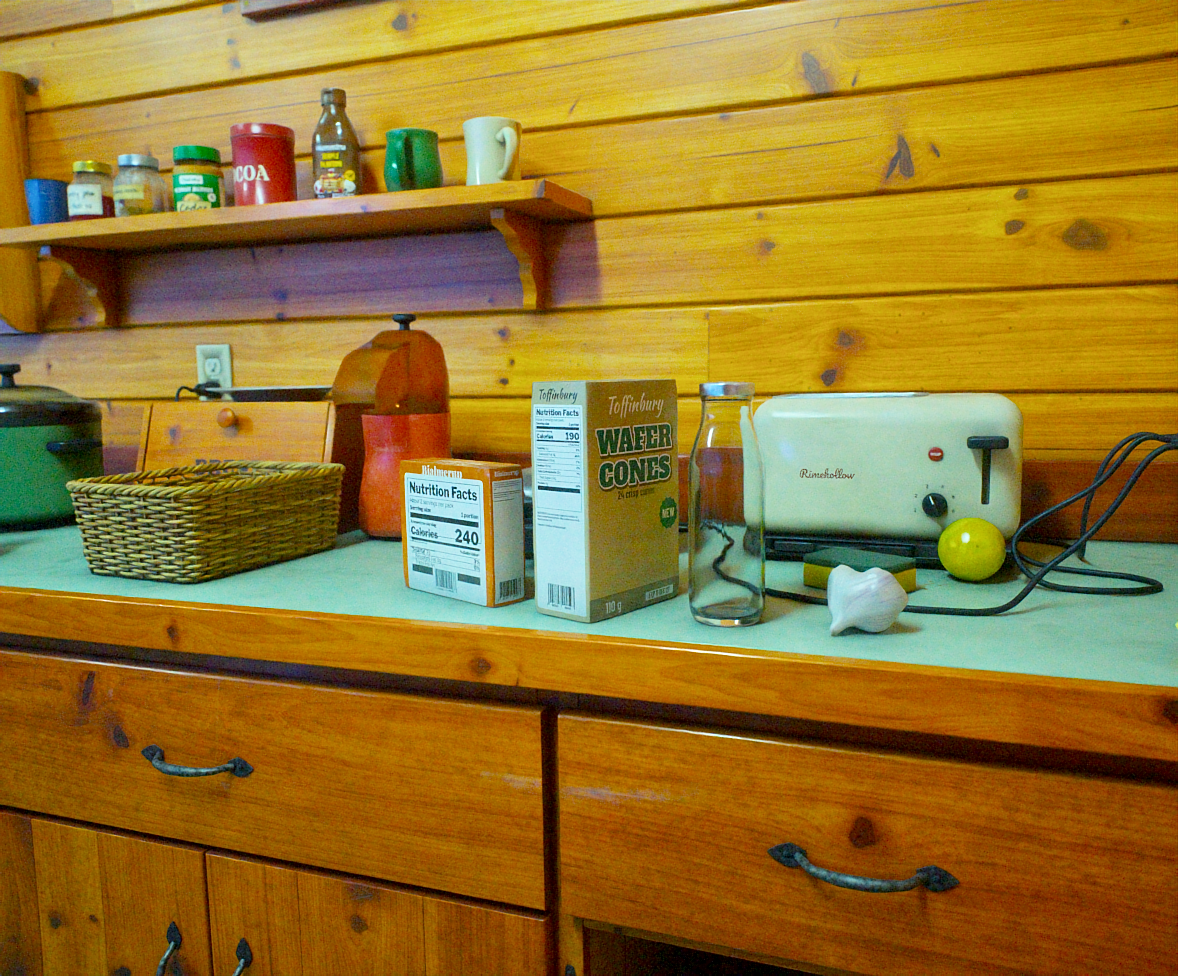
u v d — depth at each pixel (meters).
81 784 1.069
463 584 0.954
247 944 1.010
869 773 0.758
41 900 1.115
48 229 1.572
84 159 1.751
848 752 0.763
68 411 1.470
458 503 0.946
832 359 1.330
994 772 0.725
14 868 1.125
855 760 0.761
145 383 1.765
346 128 1.463
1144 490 1.199
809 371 1.342
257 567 1.152
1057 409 1.240
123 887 1.066
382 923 0.945
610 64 1.389
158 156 1.692
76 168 1.611
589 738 0.841
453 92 1.480
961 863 0.742
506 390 1.511
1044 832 0.718
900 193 1.281
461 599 0.960
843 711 0.745
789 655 0.763
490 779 0.882
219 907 1.019
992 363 1.260
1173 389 1.193
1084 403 1.228
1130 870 0.700
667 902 0.834
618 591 0.889
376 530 1.301
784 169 1.322
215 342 1.698
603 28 1.391
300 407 1.378
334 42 1.542
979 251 1.249
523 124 1.447
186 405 1.450
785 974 1.186
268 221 1.426
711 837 0.812
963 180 1.246
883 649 0.776
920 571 1.064
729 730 0.806
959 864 0.743
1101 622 0.846
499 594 0.930
